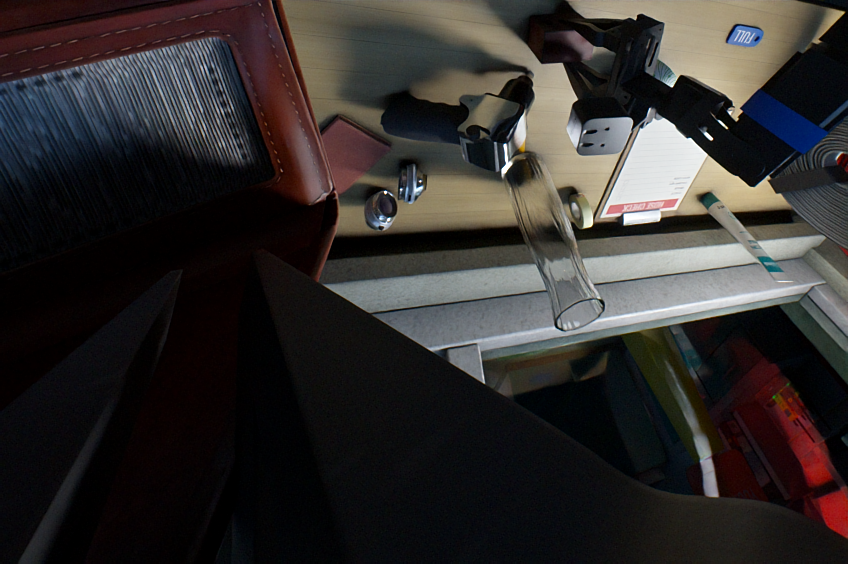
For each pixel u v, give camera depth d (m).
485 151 0.337
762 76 0.593
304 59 0.385
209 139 0.082
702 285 0.667
